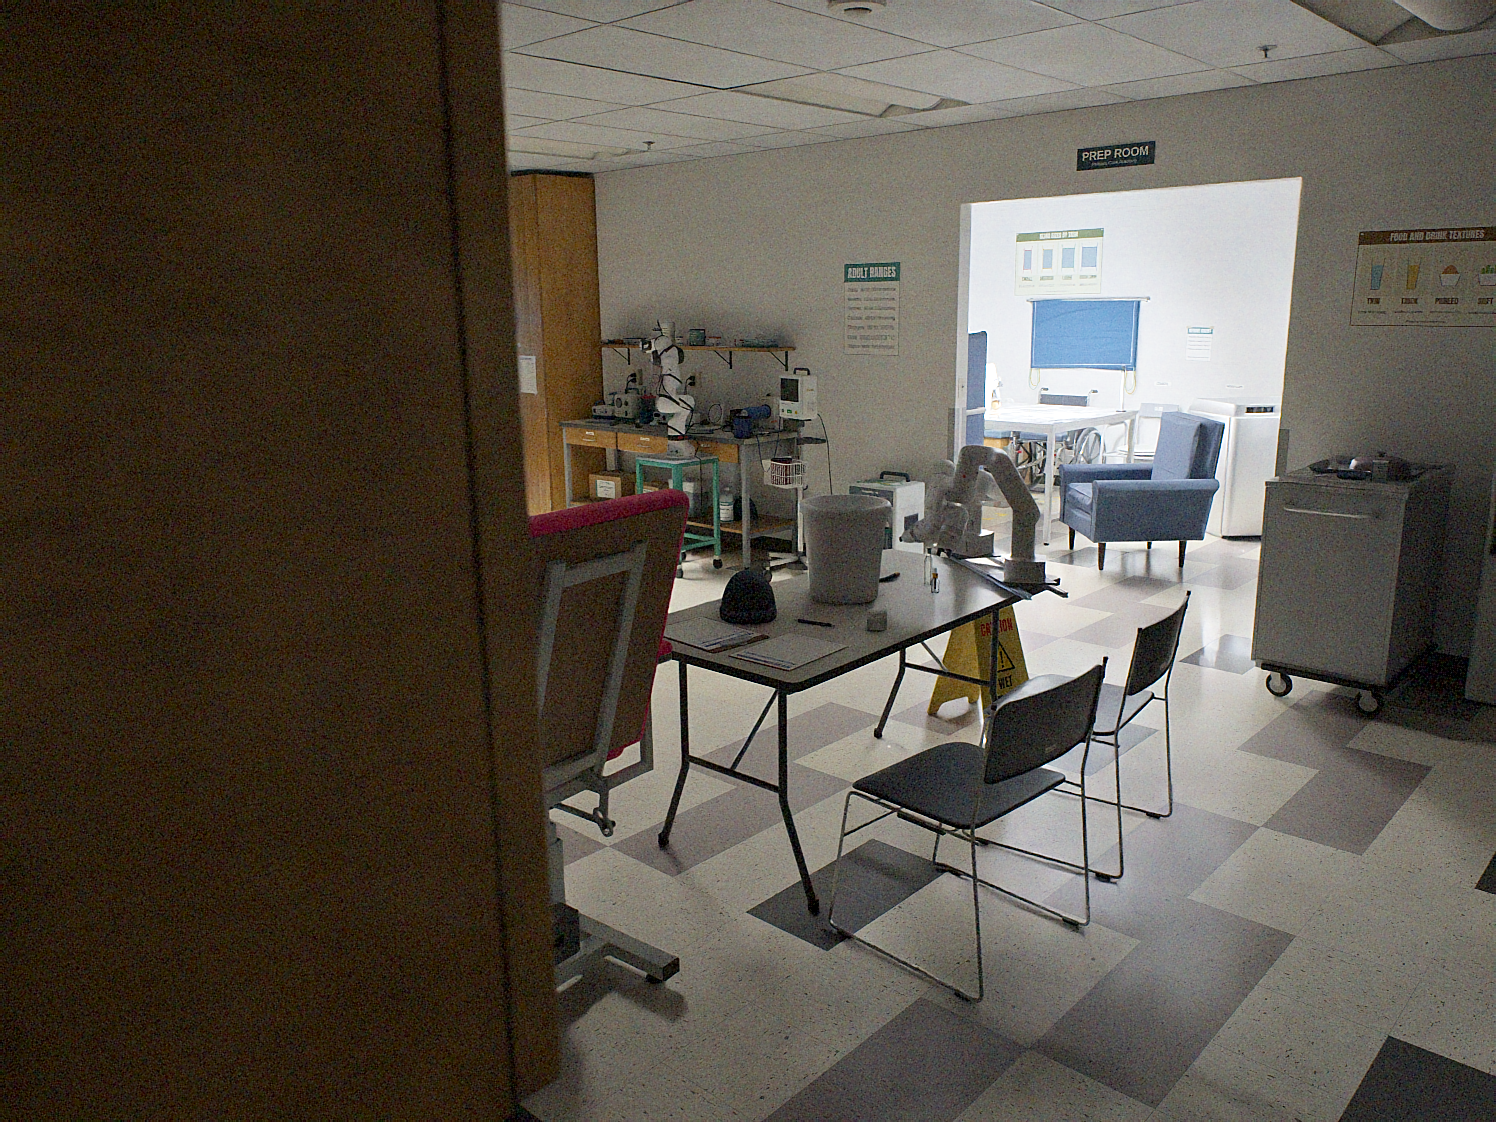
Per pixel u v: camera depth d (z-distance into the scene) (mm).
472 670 311
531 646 326
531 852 337
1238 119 5387
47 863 238
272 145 252
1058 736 2845
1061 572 7221
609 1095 2512
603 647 2611
